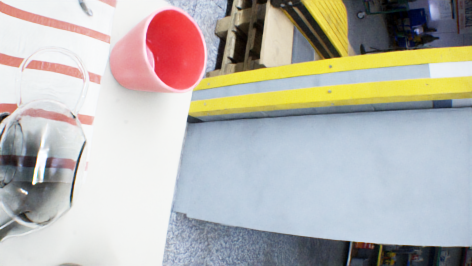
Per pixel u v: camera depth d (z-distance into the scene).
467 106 0.834
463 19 7.109
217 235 1.728
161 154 0.482
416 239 0.828
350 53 2.355
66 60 0.358
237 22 1.650
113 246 0.404
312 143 1.156
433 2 6.991
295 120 1.227
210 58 1.723
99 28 0.394
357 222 0.969
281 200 1.166
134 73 0.373
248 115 1.348
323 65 1.079
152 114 0.470
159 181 0.477
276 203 1.175
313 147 1.149
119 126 0.423
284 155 1.214
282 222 1.136
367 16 5.220
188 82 0.411
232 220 1.269
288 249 2.397
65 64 0.357
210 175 1.405
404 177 0.912
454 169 0.809
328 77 1.059
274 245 2.222
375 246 3.652
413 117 0.942
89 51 0.384
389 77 0.920
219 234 1.742
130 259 0.425
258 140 1.306
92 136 0.390
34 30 0.320
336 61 1.051
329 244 3.155
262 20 1.560
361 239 0.942
